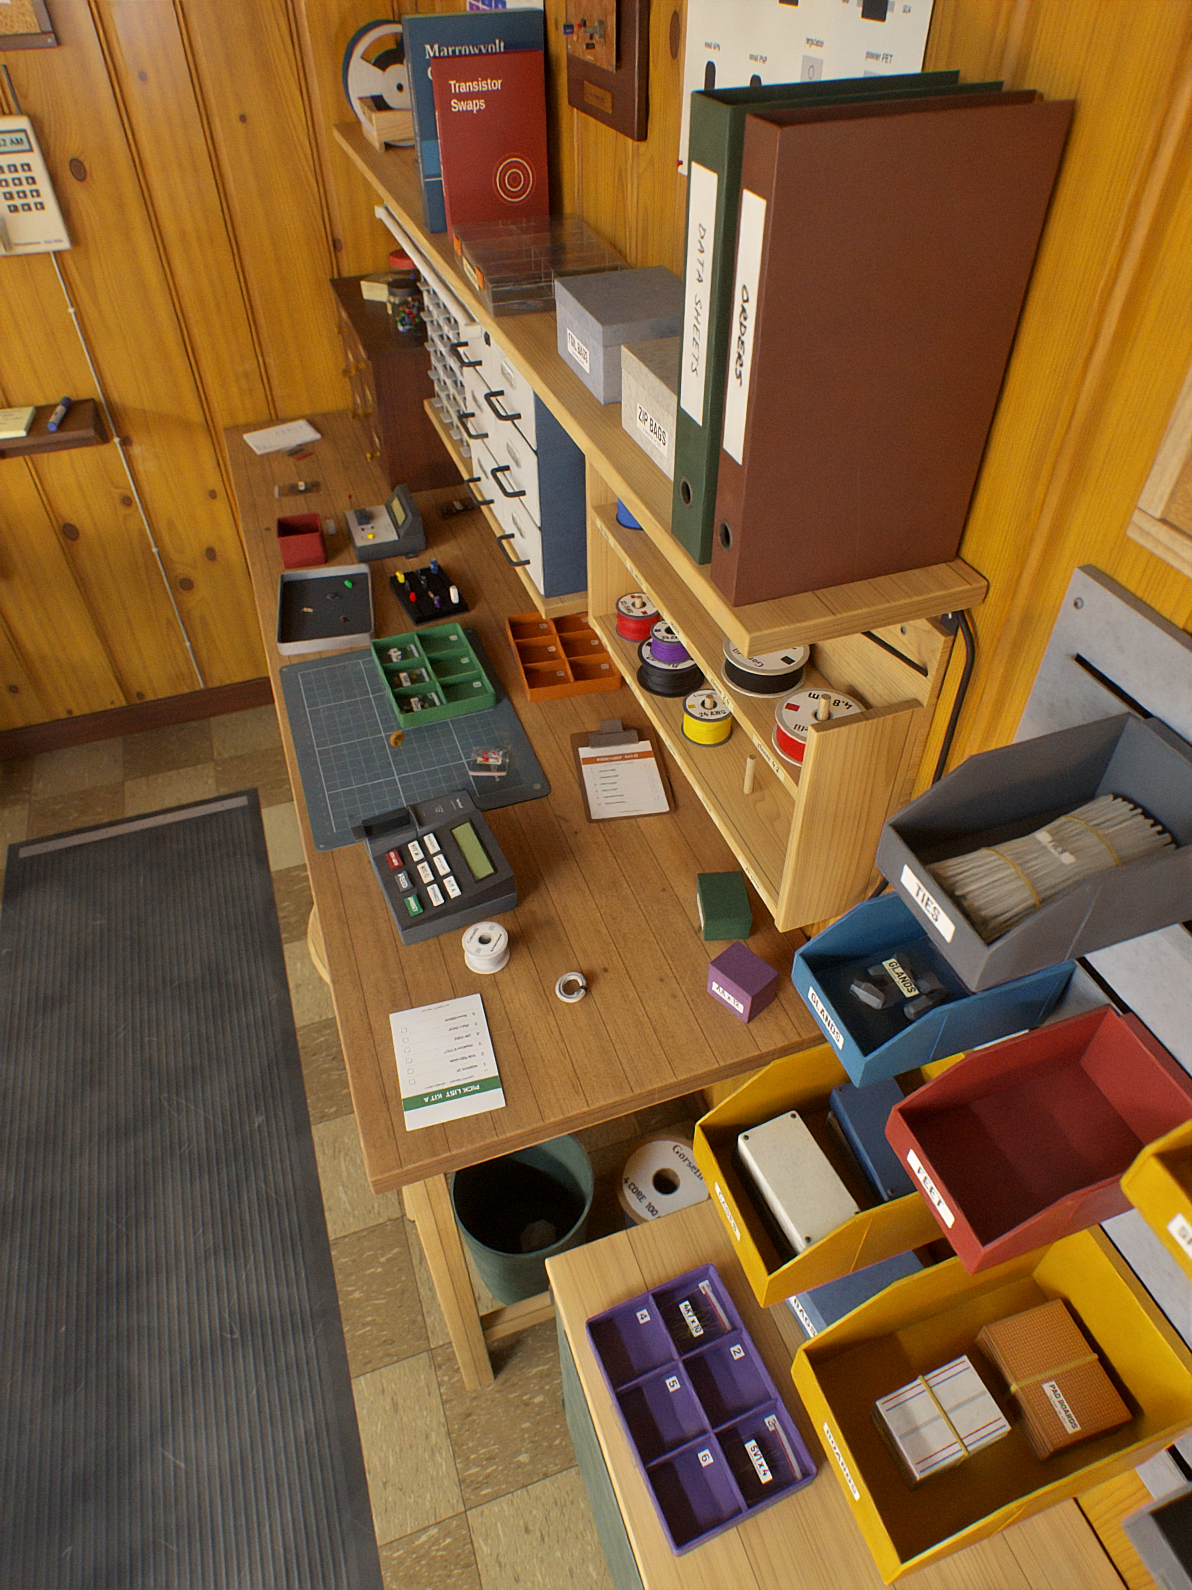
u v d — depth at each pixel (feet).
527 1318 4.909
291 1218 5.843
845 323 1.999
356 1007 3.798
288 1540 4.731
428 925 3.964
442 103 4.236
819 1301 3.256
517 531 4.792
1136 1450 2.221
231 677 9.103
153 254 6.811
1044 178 1.939
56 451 7.362
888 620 2.415
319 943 4.854
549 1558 4.677
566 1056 3.631
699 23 3.120
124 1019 6.854
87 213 6.545
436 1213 3.811
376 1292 5.549
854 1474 2.400
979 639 2.548
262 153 6.648
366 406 7.020
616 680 5.158
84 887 7.735
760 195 1.830
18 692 8.519
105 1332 5.406
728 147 1.908
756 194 1.843
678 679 4.050
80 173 6.399
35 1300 5.530
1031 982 2.347
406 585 5.811
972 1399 2.546
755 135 1.799
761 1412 3.238
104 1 5.923
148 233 6.725
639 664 4.256
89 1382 5.233
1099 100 1.849
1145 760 2.008
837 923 2.538
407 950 3.991
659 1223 3.711
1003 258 2.021
